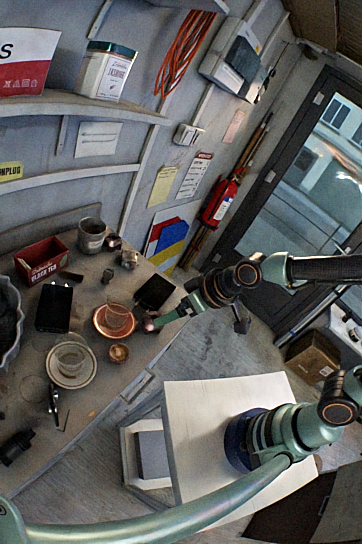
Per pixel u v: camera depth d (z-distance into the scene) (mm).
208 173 1330
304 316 1770
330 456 1231
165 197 1101
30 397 314
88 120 470
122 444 851
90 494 668
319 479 718
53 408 283
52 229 602
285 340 1902
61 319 436
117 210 855
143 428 944
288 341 1884
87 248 615
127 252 669
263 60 814
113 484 760
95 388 389
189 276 2173
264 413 417
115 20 282
